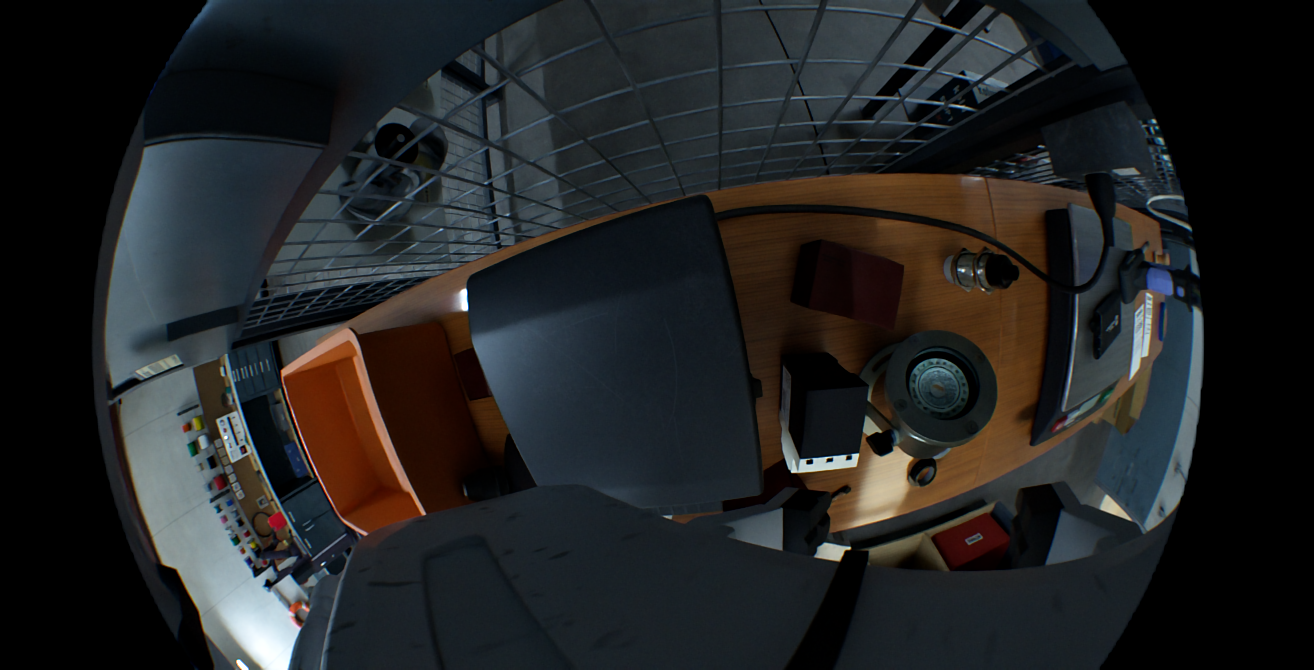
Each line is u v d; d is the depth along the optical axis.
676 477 0.173
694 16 0.092
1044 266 0.165
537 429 0.181
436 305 0.335
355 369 0.408
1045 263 0.164
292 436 2.423
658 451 0.169
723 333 0.142
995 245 0.179
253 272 0.090
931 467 0.246
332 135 0.071
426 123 0.557
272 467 2.114
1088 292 0.105
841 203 0.226
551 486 0.092
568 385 0.166
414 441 0.260
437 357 0.317
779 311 0.259
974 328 0.212
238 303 0.105
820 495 0.076
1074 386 0.129
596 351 0.157
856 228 0.227
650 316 0.146
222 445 1.348
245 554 1.110
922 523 1.124
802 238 0.241
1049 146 0.072
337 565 2.588
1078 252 0.104
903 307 0.231
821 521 0.076
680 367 0.151
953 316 0.217
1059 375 0.153
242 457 1.642
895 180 0.207
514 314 0.161
